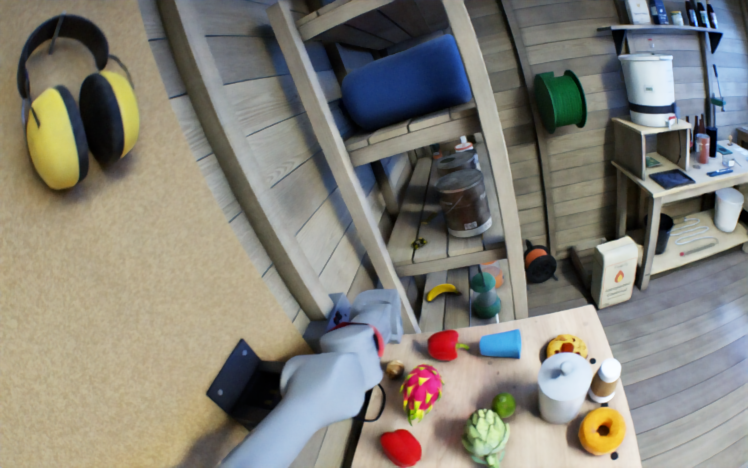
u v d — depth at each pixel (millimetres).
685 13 871
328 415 226
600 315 1506
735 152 994
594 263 1524
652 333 1202
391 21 902
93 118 171
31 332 112
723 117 1112
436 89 680
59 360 134
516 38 1381
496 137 618
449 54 627
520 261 771
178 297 292
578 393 402
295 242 569
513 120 1692
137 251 250
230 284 376
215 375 312
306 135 764
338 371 250
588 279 1671
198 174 351
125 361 205
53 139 117
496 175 664
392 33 1136
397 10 766
